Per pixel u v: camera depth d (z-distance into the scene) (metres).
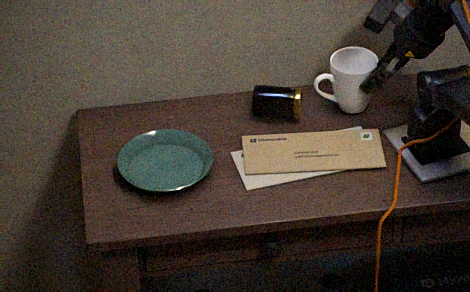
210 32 2.292
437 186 2.147
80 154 2.240
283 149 2.222
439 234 2.215
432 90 2.083
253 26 2.297
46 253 2.575
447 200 2.119
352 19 2.316
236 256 2.182
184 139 2.239
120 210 2.125
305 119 2.296
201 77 2.352
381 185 2.153
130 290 2.173
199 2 2.249
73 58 2.288
